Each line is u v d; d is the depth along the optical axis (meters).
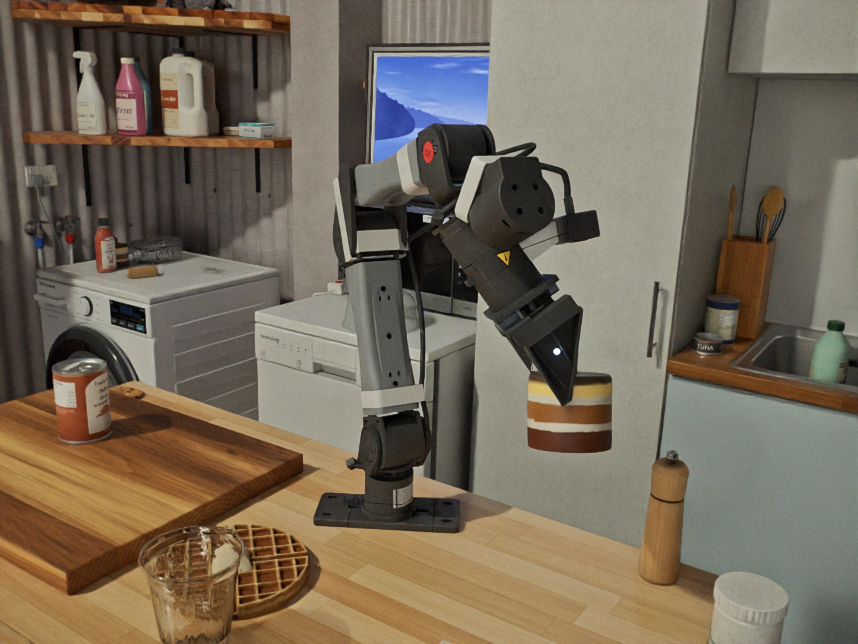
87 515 1.004
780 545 1.785
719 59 1.768
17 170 2.837
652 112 1.753
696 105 1.703
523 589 0.933
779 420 1.733
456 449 2.206
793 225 2.094
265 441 1.234
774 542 1.791
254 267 2.894
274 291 2.880
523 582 0.947
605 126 1.818
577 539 1.044
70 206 3.013
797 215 2.084
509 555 1.002
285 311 2.330
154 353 2.492
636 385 1.900
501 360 2.095
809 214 2.068
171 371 2.559
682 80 1.705
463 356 2.150
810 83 2.007
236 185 3.232
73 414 1.189
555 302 0.780
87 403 1.191
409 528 1.049
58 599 0.887
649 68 1.738
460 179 0.837
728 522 1.841
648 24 1.721
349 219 1.010
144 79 2.904
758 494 1.790
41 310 2.792
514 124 1.941
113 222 3.193
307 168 2.730
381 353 1.017
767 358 1.964
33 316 2.977
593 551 1.018
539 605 0.905
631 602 0.916
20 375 2.972
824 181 2.033
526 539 1.040
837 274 2.059
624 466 1.959
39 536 0.954
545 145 1.908
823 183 2.036
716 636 0.800
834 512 1.707
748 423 1.771
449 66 2.364
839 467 1.684
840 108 1.982
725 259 1.999
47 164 2.912
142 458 1.164
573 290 1.942
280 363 2.297
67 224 2.958
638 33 1.736
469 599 0.911
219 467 1.144
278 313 2.306
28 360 2.990
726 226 2.065
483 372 2.134
